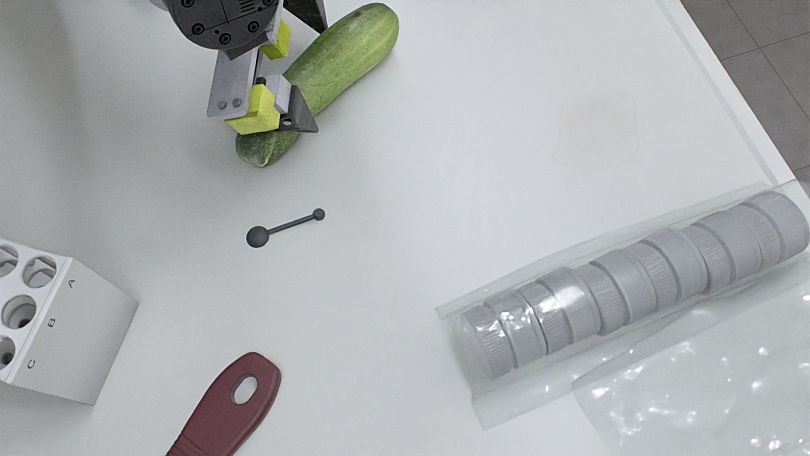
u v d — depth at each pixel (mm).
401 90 527
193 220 484
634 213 485
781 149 1523
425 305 459
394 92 527
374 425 428
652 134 511
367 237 479
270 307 459
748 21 1665
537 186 494
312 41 546
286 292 463
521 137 510
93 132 514
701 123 514
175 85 530
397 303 459
